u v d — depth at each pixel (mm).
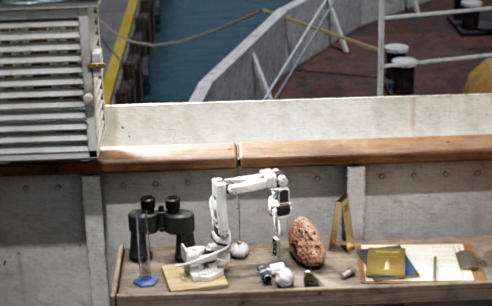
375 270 2844
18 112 2788
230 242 2823
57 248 3114
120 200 3069
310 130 3163
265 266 2863
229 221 3101
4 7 2664
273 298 2759
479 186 3087
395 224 3120
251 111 3151
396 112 3164
